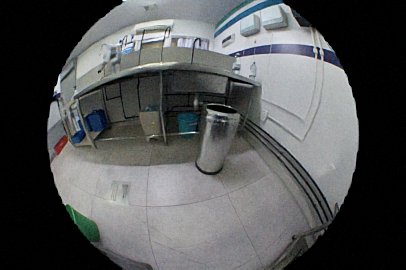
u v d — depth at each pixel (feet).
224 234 0.968
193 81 2.346
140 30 2.248
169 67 1.668
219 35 4.056
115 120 3.416
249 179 2.189
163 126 2.630
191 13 2.178
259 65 2.357
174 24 3.190
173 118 4.622
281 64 1.473
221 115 1.393
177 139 3.477
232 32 2.770
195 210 1.442
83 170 0.951
